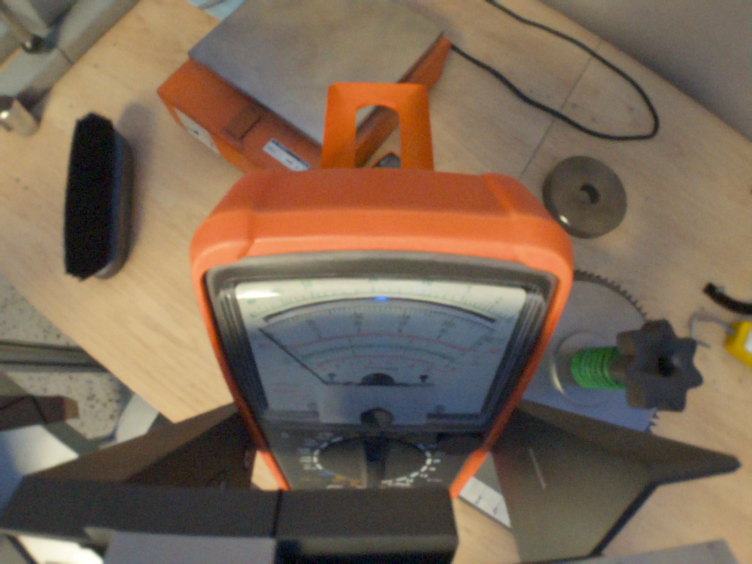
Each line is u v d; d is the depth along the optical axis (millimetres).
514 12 560
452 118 513
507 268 87
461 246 83
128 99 500
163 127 492
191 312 444
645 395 265
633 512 67
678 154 521
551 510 95
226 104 419
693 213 502
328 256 86
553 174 480
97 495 60
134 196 471
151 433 96
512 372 112
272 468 156
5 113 432
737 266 488
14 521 55
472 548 402
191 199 473
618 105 533
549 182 478
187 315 443
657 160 517
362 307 97
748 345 435
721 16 434
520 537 114
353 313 99
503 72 534
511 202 90
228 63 410
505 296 94
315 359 111
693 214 501
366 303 97
